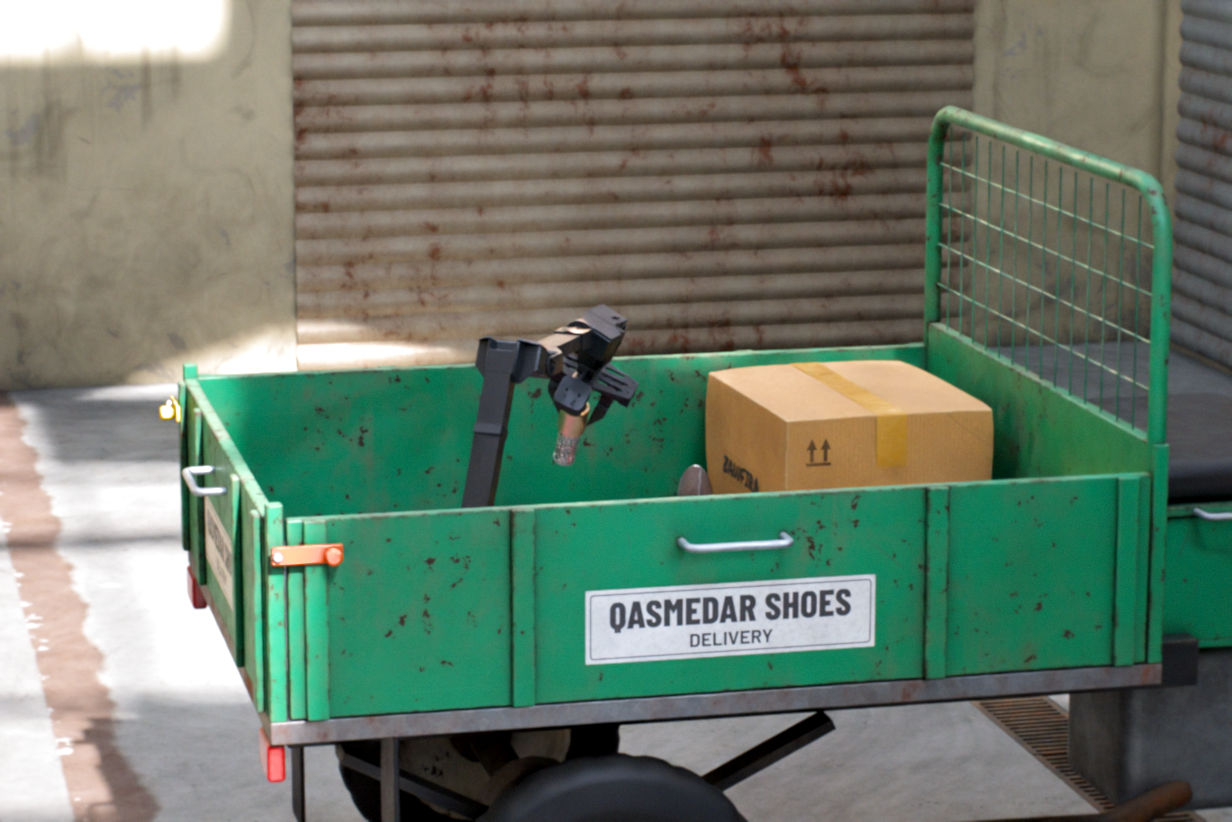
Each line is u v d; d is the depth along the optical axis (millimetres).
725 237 9747
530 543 4386
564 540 4408
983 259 9962
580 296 9678
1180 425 5123
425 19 9416
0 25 9154
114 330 9394
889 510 4508
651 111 9620
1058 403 4938
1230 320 9569
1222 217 9576
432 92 9458
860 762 6044
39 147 9244
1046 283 10024
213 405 5261
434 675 4403
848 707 4792
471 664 4412
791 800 5831
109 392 9330
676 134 9652
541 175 9584
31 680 6544
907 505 4512
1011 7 9827
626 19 9560
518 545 4383
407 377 5326
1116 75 9946
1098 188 10003
